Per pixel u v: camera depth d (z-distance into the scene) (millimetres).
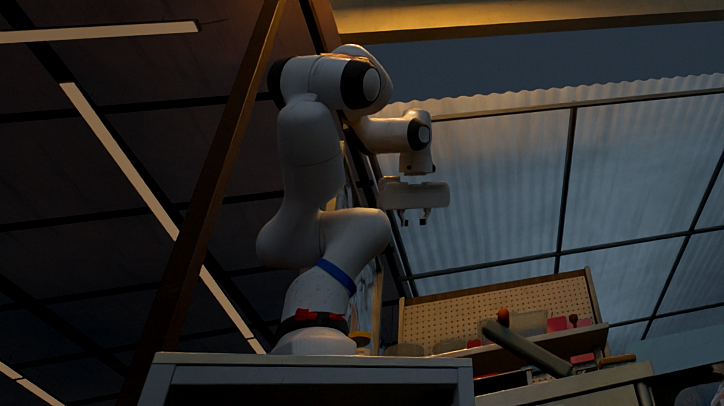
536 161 3321
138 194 3143
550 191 3575
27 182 2904
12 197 2951
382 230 1169
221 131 1533
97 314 3846
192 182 3173
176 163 3046
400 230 3529
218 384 747
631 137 3340
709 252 4846
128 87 2643
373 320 2957
